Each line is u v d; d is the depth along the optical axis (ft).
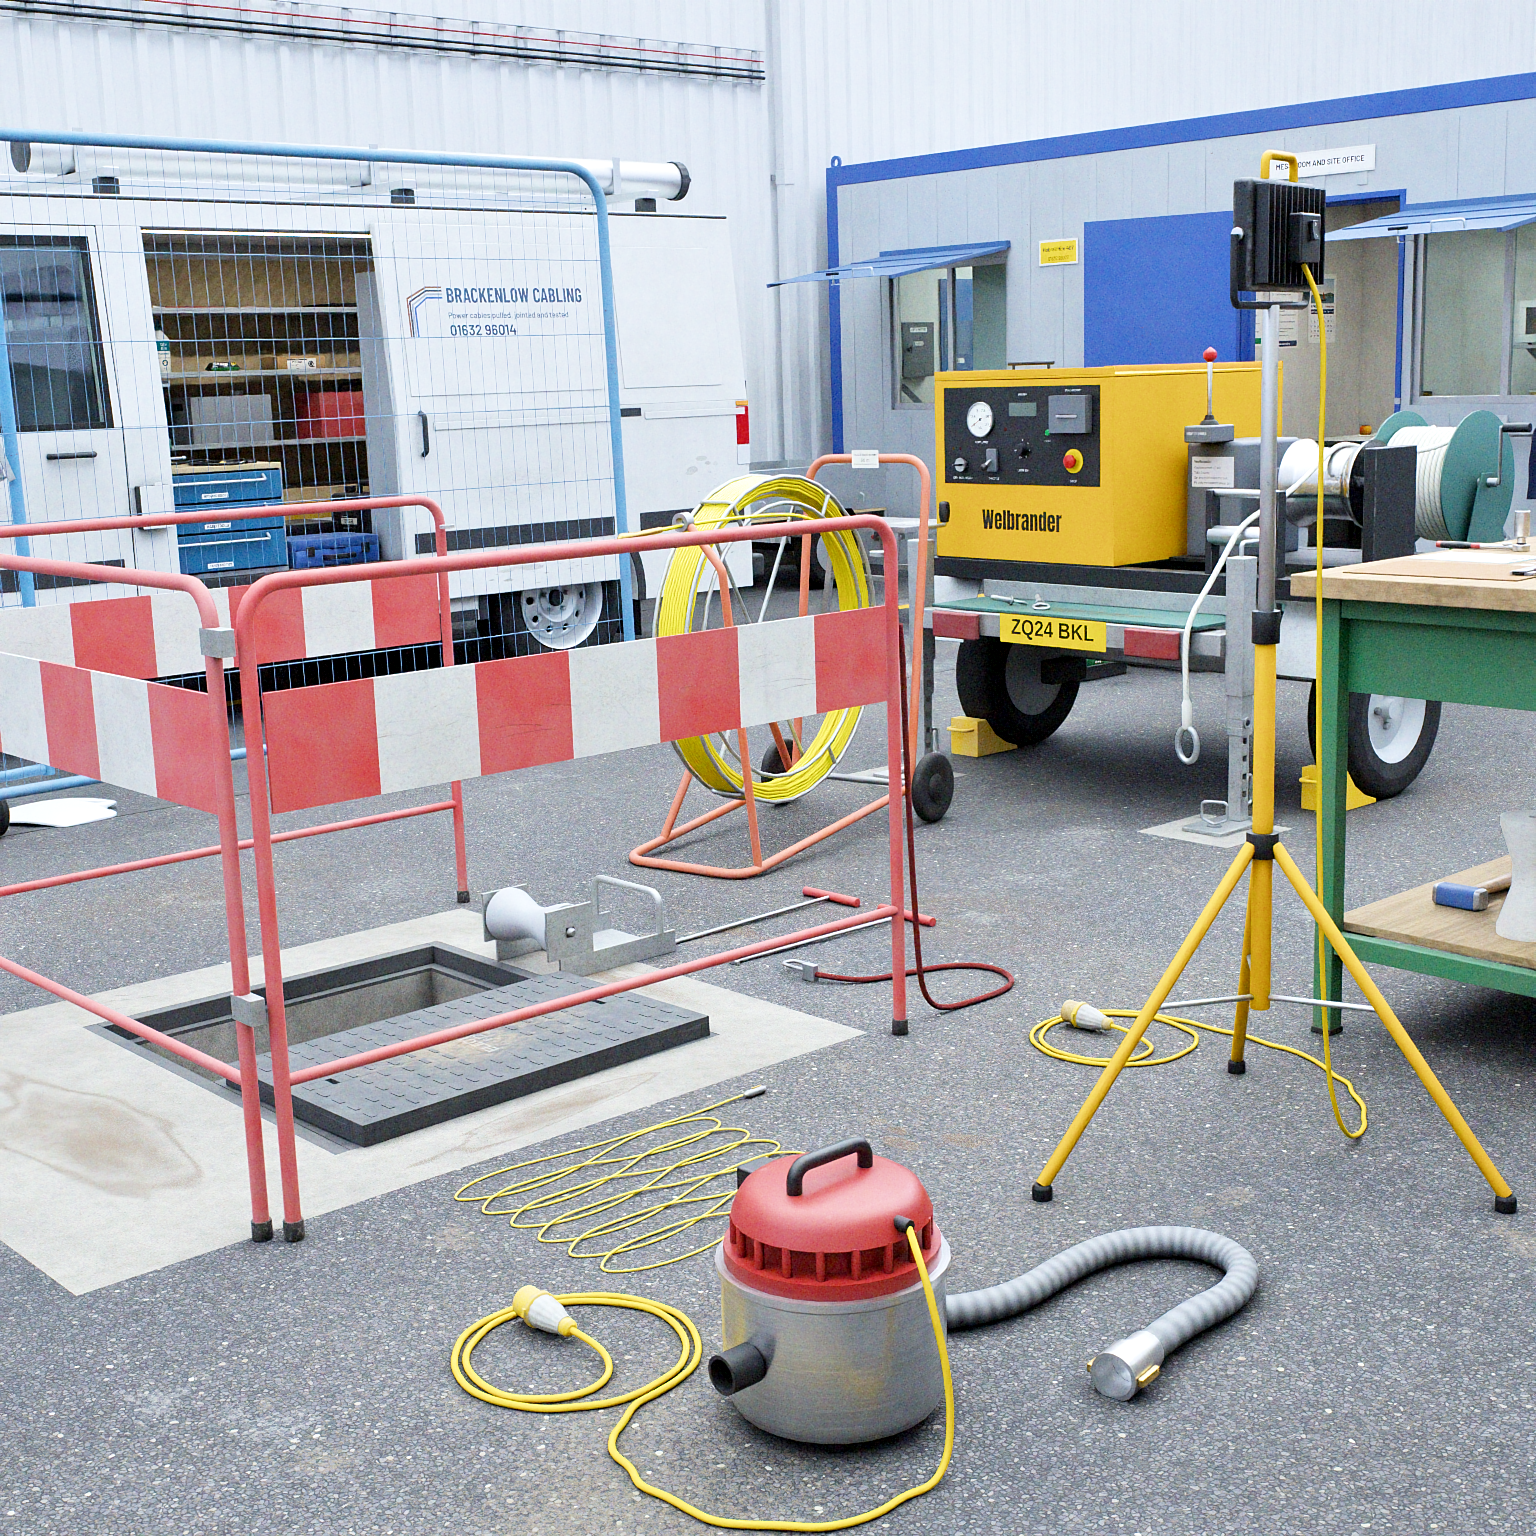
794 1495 7.752
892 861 12.832
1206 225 36.181
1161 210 37.240
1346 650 12.344
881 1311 7.881
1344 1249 9.721
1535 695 11.513
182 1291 9.674
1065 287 39.162
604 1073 12.504
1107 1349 8.432
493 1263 9.870
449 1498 7.809
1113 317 37.598
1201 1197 10.375
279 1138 10.110
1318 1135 11.146
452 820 19.824
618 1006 13.389
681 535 11.326
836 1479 7.855
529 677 10.773
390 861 18.213
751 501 17.694
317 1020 14.766
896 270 38.575
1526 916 12.148
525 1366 8.832
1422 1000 13.396
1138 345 37.386
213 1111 12.067
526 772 22.113
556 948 14.353
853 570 18.860
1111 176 37.971
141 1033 10.900
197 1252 10.106
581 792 20.958
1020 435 20.600
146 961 15.279
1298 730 23.107
